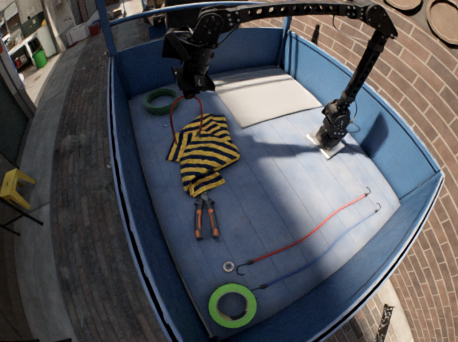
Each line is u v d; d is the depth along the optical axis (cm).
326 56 73.9
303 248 53.6
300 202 61.6
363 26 58.9
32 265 75.5
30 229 88.2
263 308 44.2
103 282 83.2
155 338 71.4
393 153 62.7
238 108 82.1
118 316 74.5
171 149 67.9
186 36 34.5
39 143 128.6
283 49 98.0
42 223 92.0
